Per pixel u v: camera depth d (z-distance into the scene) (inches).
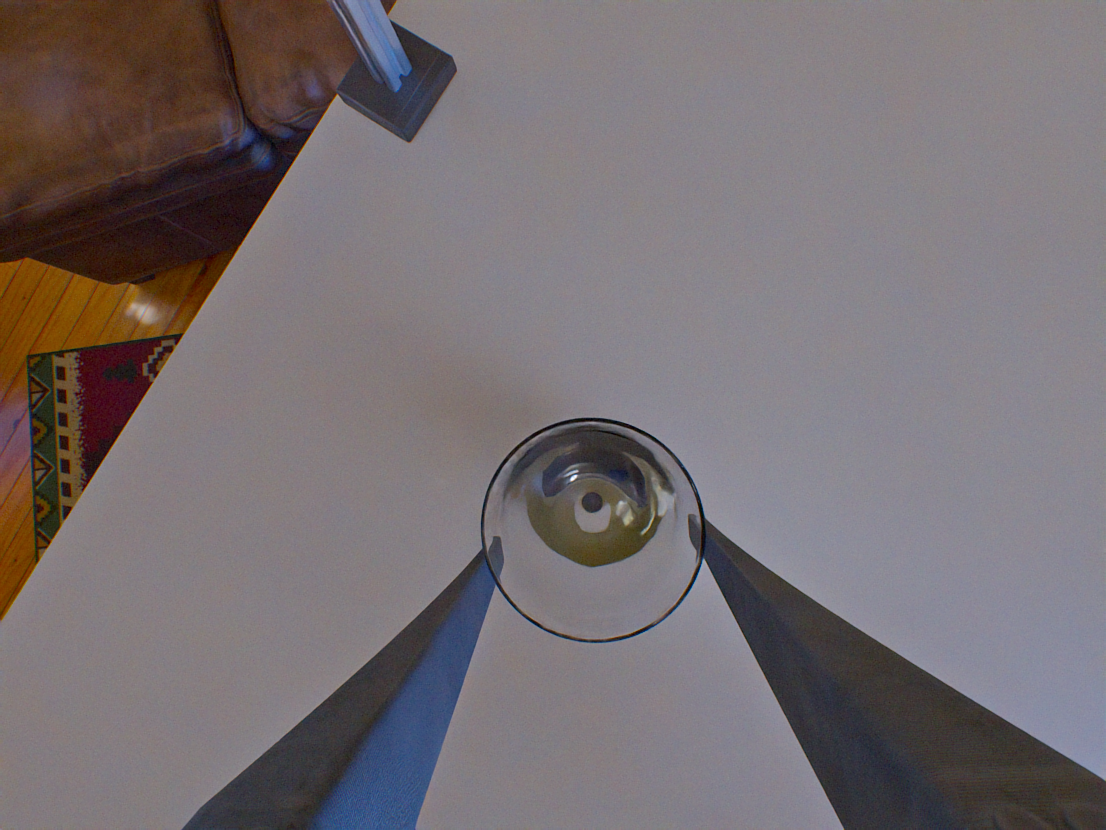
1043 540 9.88
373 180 12.06
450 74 11.70
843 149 10.67
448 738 11.28
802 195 10.74
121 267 44.75
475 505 11.42
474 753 11.19
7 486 51.57
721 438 10.76
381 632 11.59
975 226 10.26
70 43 29.88
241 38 29.58
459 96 11.86
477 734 11.20
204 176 34.09
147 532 12.49
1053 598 9.81
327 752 2.67
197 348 12.51
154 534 12.46
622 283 11.17
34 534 50.90
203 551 12.27
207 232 42.68
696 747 10.58
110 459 12.71
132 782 12.27
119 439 12.70
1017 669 9.85
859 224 10.56
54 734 12.61
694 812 10.53
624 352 11.11
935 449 10.20
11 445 51.69
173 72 29.91
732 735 10.49
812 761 3.10
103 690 12.48
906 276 10.40
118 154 31.38
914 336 10.33
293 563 11.94
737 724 10.49
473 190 11.72
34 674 12.76
